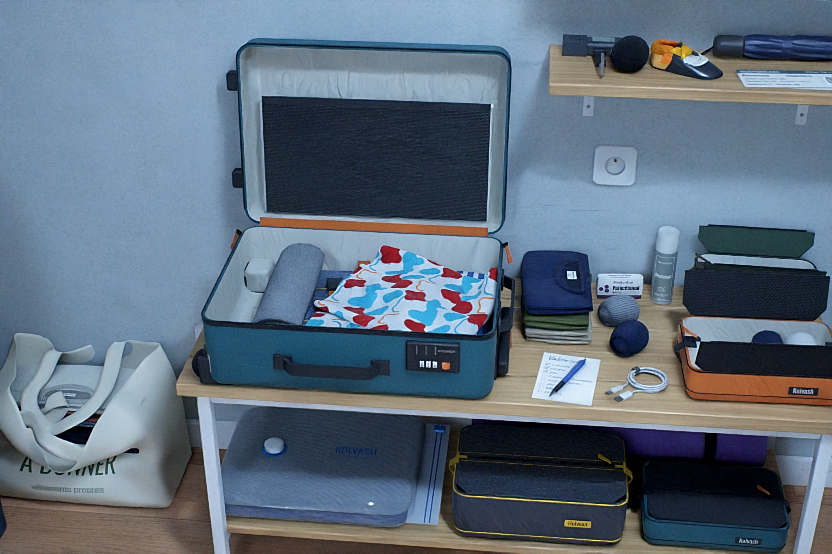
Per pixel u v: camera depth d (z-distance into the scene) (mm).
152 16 2291
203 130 2400
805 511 2170
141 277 2589
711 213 2375
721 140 2297
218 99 2363
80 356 2702
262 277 2353
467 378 2060
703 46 2210
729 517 2274
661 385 2124
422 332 2022
